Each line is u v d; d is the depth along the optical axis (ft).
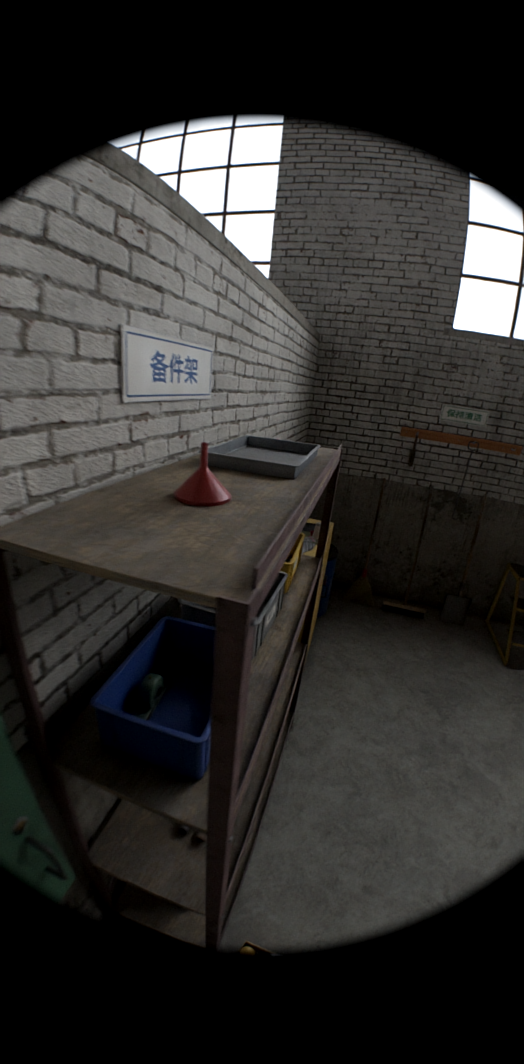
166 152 9.742
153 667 3.197
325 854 5.011
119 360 2.566
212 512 2.267
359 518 11.700
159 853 3.216
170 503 2.355
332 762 6.545
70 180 1.688
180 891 2.908
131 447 2.936
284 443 4.573
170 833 3.416
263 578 1.578
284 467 3.237
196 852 3.269
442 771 6.419
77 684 2.814
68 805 2.750
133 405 2.845
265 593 1.673
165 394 3.212
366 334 9.804
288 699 5.266
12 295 1.643
